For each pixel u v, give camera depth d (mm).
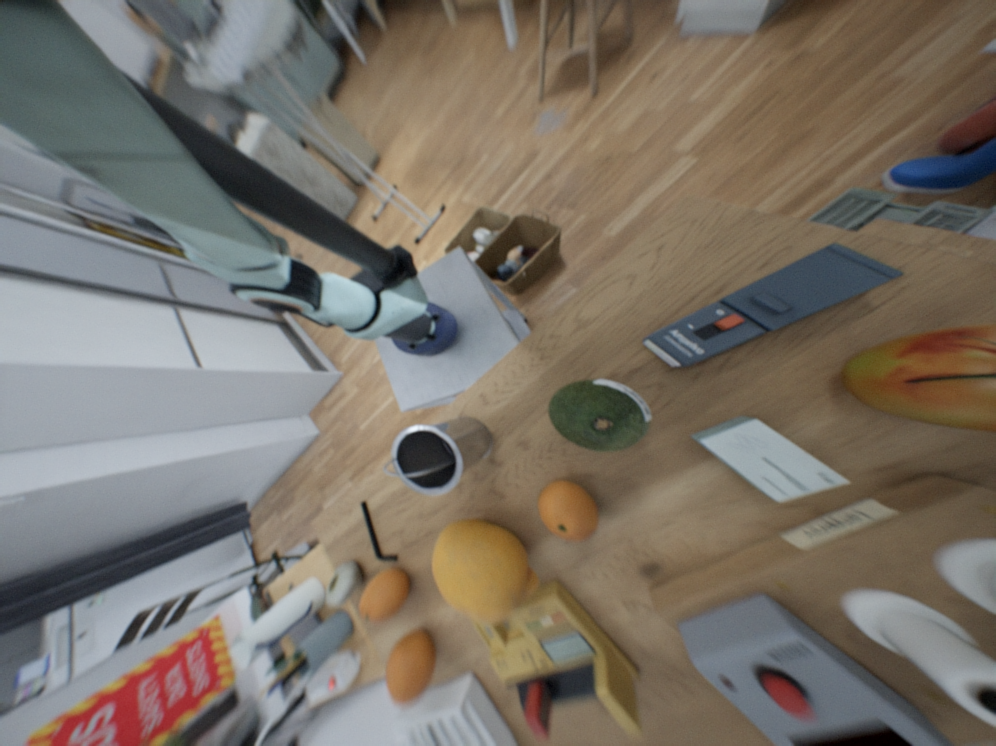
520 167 1204
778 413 153
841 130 723
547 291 1084
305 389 1590
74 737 562
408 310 334
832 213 661
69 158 86
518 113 1238
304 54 1808
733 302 151
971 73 628
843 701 104
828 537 128
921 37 670
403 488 284
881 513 122
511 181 1220
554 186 1114
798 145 761
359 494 316
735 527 157
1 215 1232
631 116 992
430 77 1562
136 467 1045
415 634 239
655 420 181
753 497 154
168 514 1454
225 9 729
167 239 2343
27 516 915
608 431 113
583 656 173
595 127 1054
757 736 145
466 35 1452
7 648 1441
